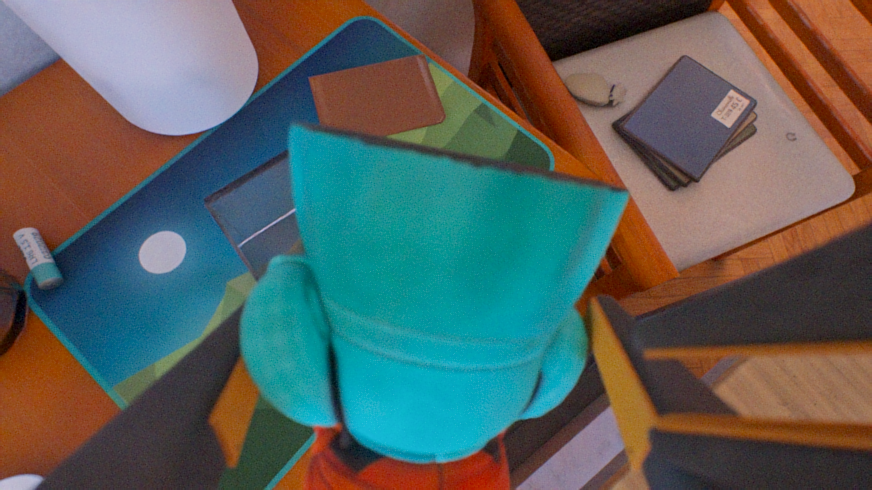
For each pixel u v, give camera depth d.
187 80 0.338
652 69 0.821
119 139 0.389
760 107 0.804
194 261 0.355
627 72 0.816
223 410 0.074
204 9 0.316
